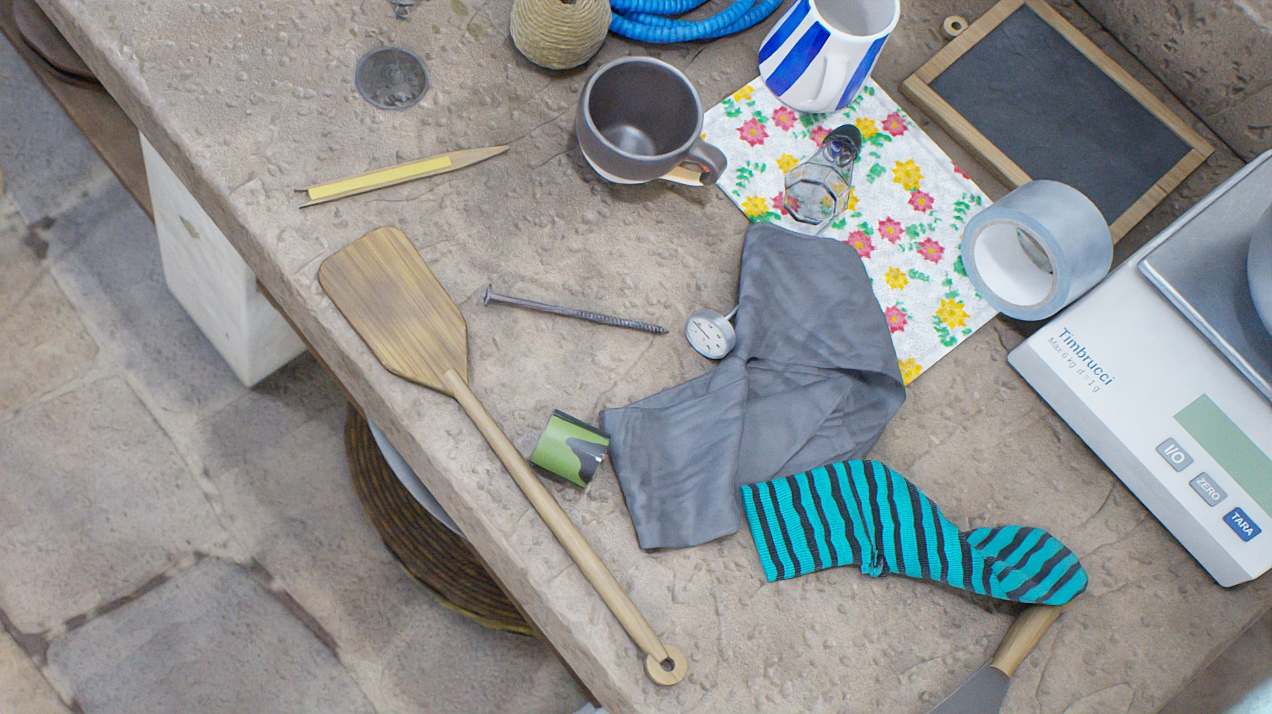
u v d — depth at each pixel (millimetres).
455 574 1711
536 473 1027
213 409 1885
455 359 1040
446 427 1034
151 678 1756
